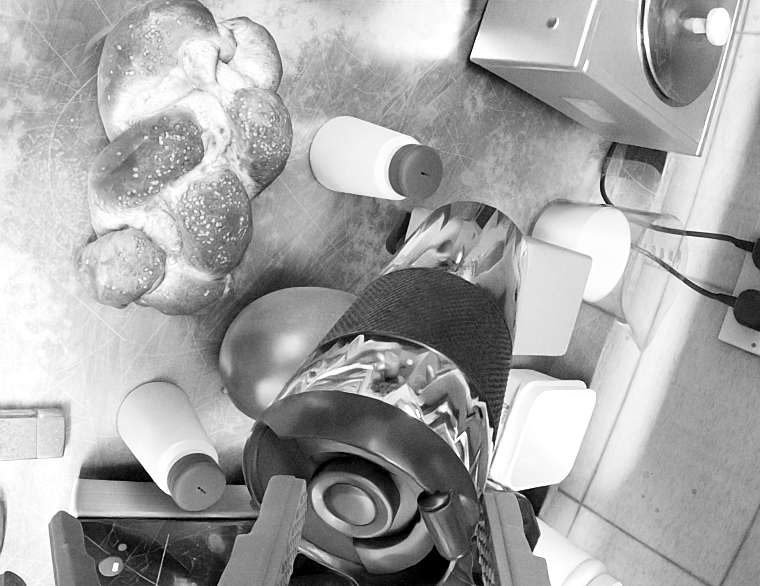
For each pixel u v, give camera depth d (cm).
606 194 71.8
